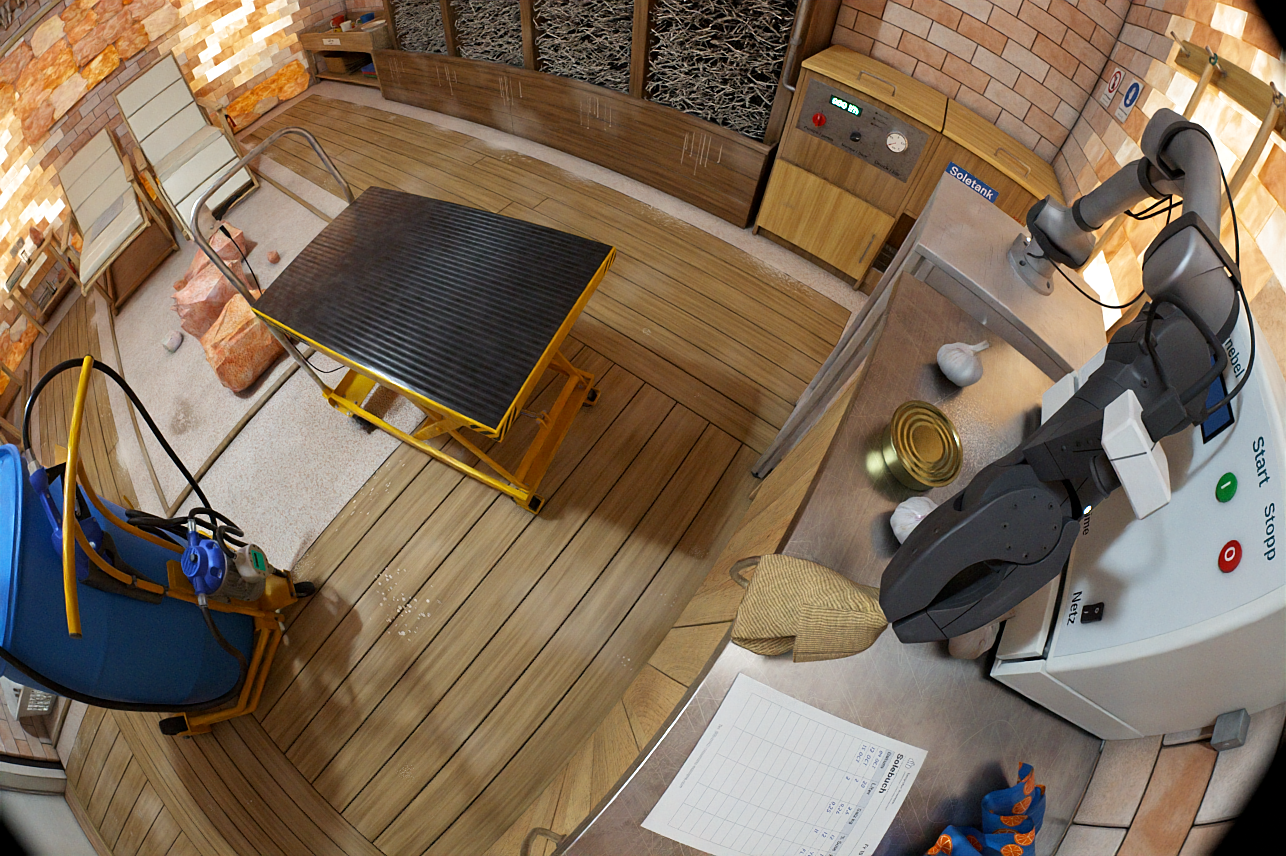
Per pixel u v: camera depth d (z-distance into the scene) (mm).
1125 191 253
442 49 2237
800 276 1768
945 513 235
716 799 254
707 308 1655
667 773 267
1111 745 194
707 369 1522
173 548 667
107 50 1038
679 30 1552
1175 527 147
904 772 251
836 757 267
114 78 1273
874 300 973
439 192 1981
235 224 1916
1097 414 122
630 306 1644
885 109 1128
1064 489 171
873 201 1409
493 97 2105
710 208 1918
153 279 1728
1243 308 112
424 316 796
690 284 1711
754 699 296
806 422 999
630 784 262
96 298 1695
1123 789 127
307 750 845
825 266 1785
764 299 1694
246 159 751
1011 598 173
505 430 719
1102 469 100
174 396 1367
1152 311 114
